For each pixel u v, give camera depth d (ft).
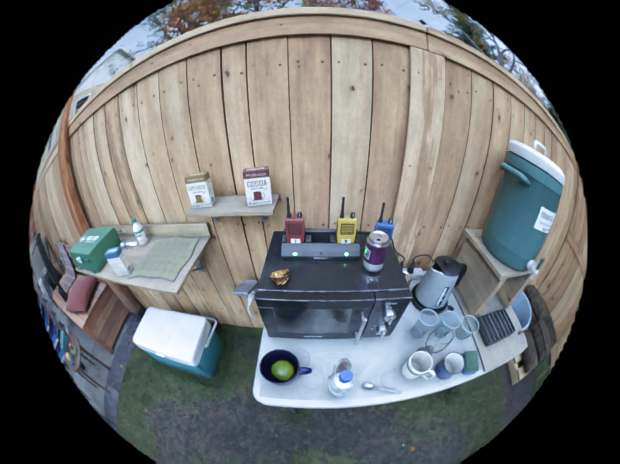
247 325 4.702
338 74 1.721
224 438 2.412
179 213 2.832
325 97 1.896
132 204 2.722
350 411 3.092
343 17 1.210
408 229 2.811
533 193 1.223
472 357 1.676
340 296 1.794
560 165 1.594
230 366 3.940
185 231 2.944
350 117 2.019
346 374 1.342
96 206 2.721
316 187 2.560
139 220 2.920
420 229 2.872
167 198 2.673
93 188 2.472
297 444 2.479
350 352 2.109
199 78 1.688
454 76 1.503
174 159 2.309
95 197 2.595
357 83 1.772
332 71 1.703
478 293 2.143
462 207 2.595
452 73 1.484
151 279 2.196
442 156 2.185
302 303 1.790
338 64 1.647
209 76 1.690
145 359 3.629
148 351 3.134
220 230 2.997
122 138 2.012
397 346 2.111
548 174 0.964
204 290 3.947
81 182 2.349
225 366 3.865
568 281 2.247
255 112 2.003
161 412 2.516
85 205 2.689
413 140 2.061
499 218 1.800
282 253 2.173
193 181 2.149
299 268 2.092
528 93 1.041
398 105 1.880
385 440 2.380
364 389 1.718
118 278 2.146
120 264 2.091
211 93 1.828
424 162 2.209
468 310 2.306
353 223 2.054
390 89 1.774
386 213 2.740
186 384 3.361
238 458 2.017
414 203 2.557
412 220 2.717
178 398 3.007
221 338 4.537
